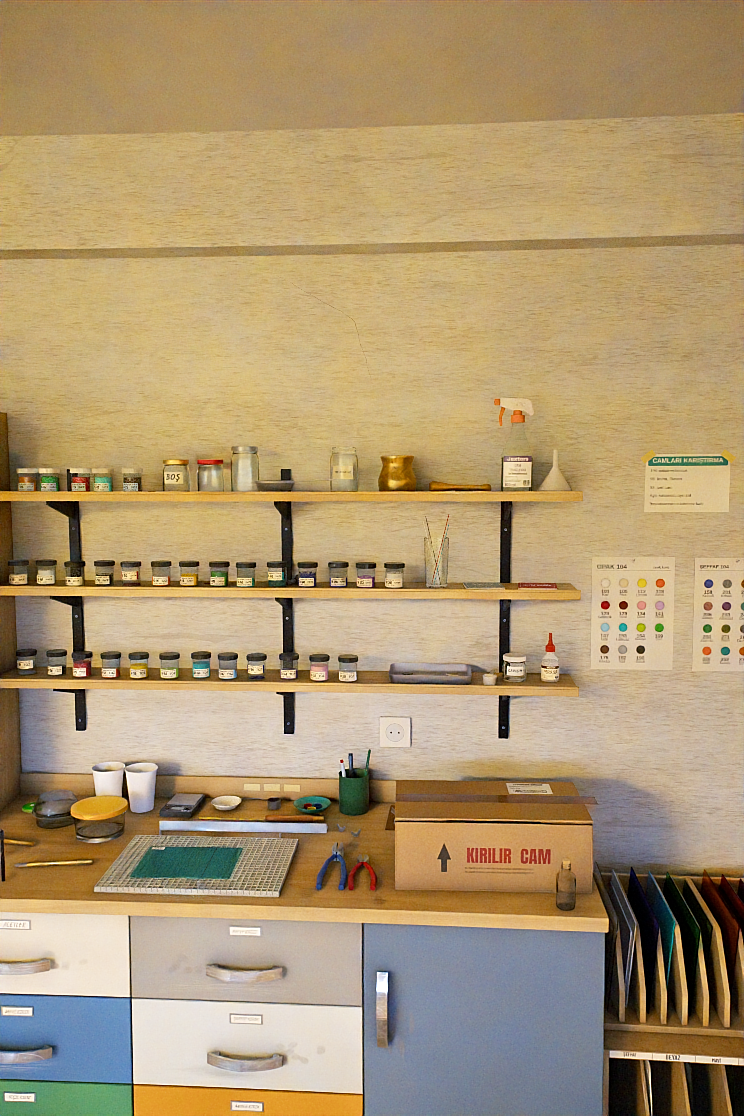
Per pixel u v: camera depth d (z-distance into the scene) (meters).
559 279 2.405
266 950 2.007
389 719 2.545
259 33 1.795
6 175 2.374
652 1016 2.143
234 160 2.326
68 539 2.576
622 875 2.434
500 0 1.673
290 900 1.994
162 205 2.351
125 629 2.589
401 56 1.897
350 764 2.513
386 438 2.480
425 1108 2.015
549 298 2.411
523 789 2.195
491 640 2.513
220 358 2.493
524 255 2.406
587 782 2.532
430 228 2.306
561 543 2.472
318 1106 2.034
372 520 2.505
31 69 1.964
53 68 1.958
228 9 1.702
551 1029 1.975
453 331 2.439
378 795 2.554
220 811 2.497
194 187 2.340
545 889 2.027
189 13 1.717
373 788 2.554
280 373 2.485
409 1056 2.006
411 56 1.897
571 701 2.513
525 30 1.788
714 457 2.419
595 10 1.714
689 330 2.393
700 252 2.372
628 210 2.266
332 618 2.541
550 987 1.966
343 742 2.574
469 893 2.024
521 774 2.544
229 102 2.135
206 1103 2.053
